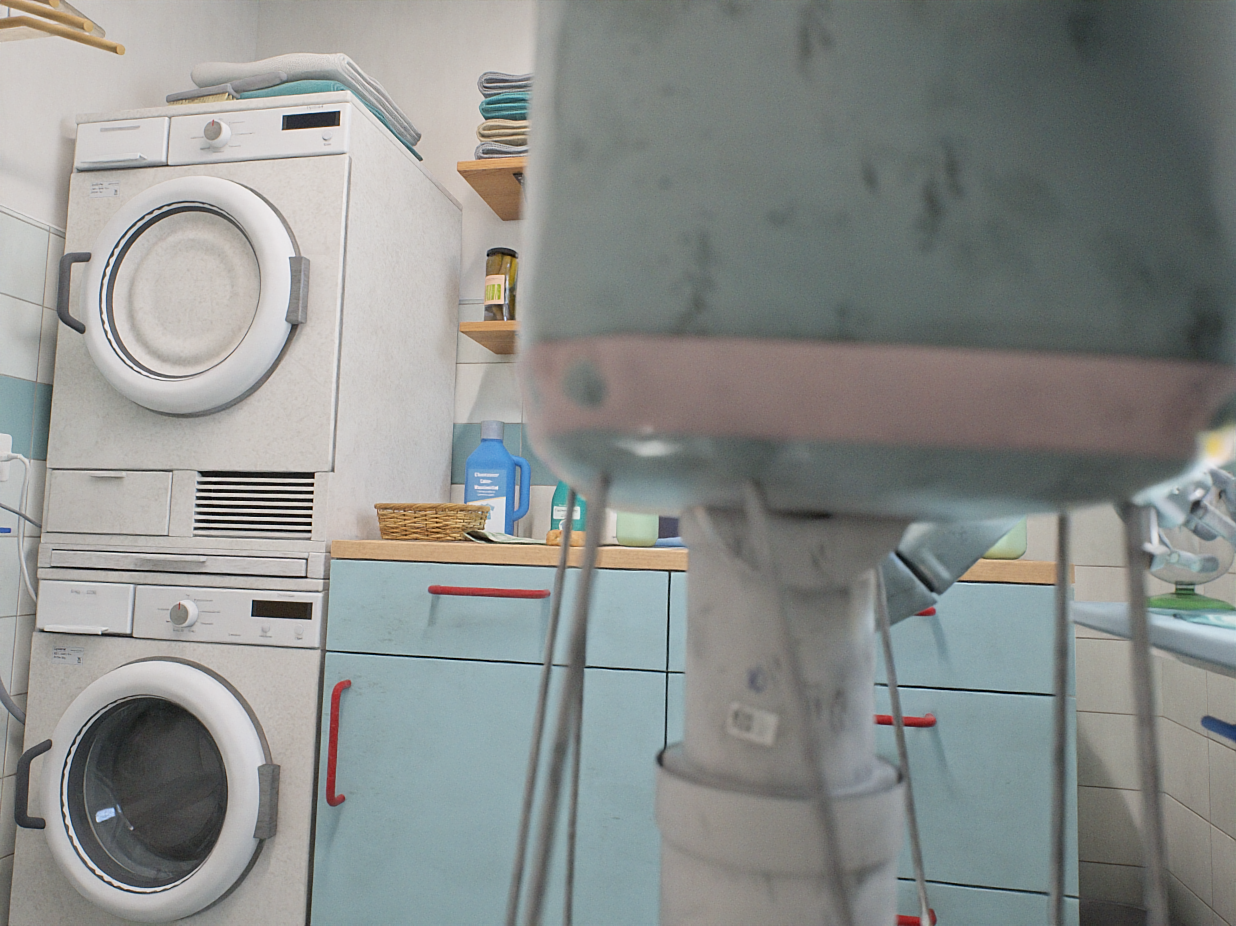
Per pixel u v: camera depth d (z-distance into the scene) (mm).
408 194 1817
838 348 246
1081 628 1791
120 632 1573
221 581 1543
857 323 249
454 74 2206
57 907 1557
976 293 249
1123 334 249
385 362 1725
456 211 2072
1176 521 759
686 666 443
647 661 1370
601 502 297
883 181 251
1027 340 249
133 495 1596
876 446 262
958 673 1274
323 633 1510
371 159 1659
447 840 1412
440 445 1995
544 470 2060
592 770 1373
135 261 1630
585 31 263
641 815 1351
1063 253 249
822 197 251
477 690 1423
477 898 1393
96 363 1589
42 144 1683
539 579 1418
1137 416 253
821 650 402
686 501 340
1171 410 253
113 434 1619
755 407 253
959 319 249
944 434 255
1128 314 249
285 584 1517
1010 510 312
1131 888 1732
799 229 250
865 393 251
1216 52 256
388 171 1728
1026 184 251
